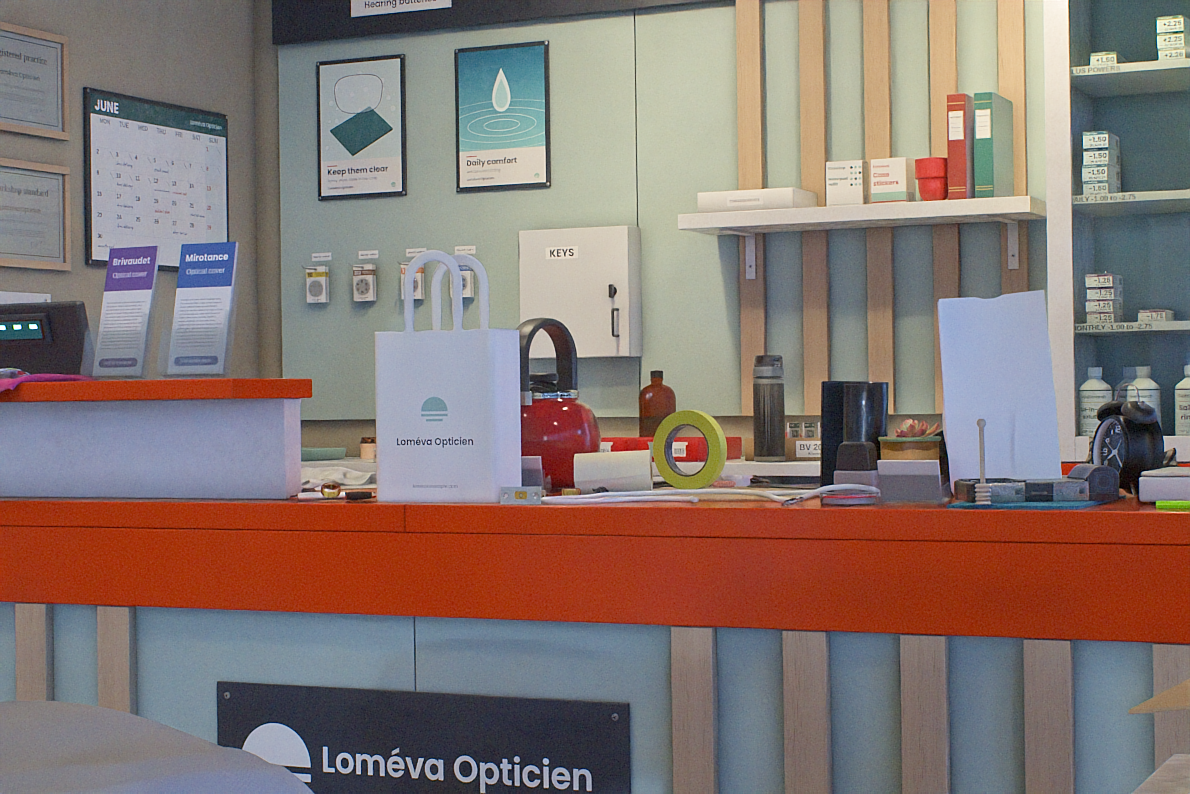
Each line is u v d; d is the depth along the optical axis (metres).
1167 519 2.577
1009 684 2.682
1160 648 2.583
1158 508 2.660
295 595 3.107
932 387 4.938
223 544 3.161
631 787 2.903
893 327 4.964
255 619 3.163
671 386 5.217
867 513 2.738
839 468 3.025
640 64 5.252
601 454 3.224
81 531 3.272
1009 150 4.789
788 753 2.786
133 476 3.359
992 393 2.961
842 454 3.023
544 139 5.355
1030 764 2.650
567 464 3.344
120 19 5.231
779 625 2.789
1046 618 2.640
